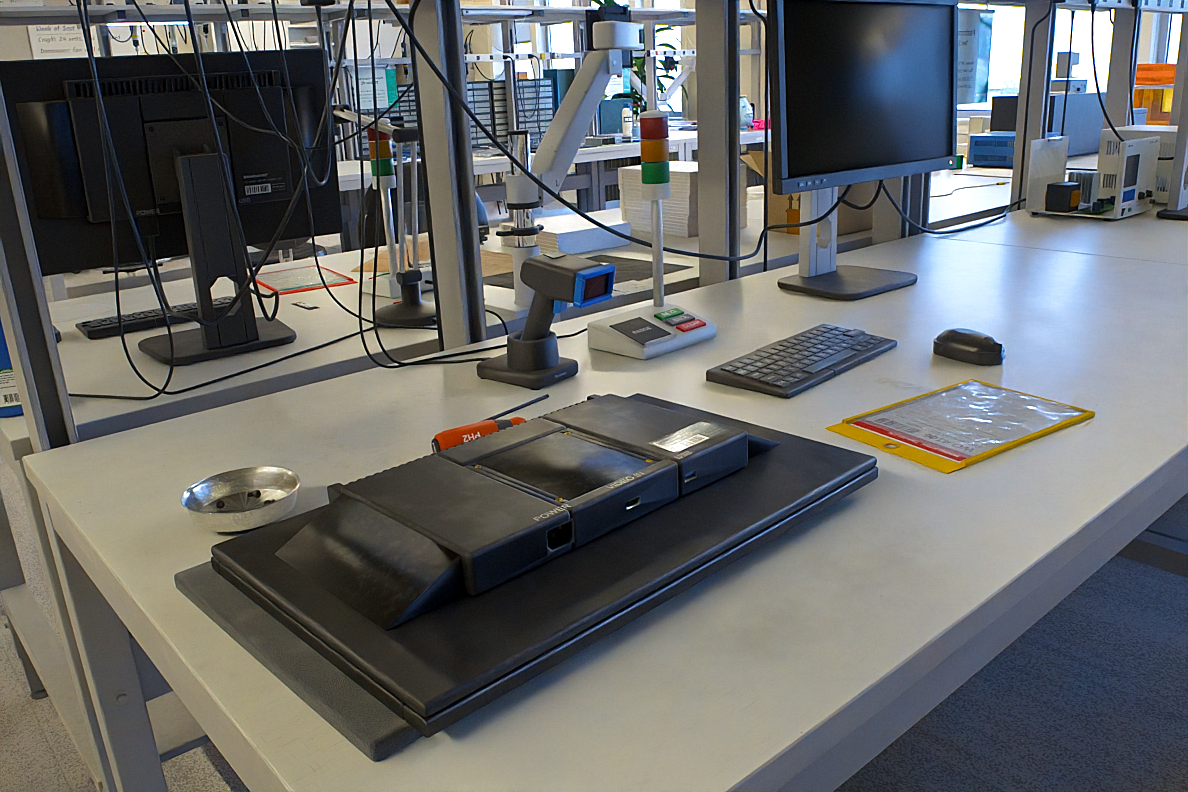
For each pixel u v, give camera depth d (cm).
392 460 99.3
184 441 107.6
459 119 135.7
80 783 173.8
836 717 57.1
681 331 135.0
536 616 62.1
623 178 236.1
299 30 1005.8
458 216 136.5
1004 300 153.9
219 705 60.4
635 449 80.6
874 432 100.2
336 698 58.1
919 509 82.7
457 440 98.2
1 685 204.7
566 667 62.8
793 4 139.7
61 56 866.2
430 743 56.0
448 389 121.7
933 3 160.6
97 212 134.2
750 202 283.5
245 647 65.6
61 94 129.6
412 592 63.1
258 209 151.5
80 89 128.6
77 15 428.1
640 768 53.2
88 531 85.8
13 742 185.7
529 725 57.2
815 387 115.8
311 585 67.2
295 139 149.3
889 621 66.1
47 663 163.8
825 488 79.6
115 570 78.4
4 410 118.4
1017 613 74.5
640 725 56.8
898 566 73.4
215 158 135.1
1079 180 242.9
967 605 67.6
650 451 79.6
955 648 66.4
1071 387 111.5
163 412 121.7
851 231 221.9
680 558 68.7
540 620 61.6
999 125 378.6
